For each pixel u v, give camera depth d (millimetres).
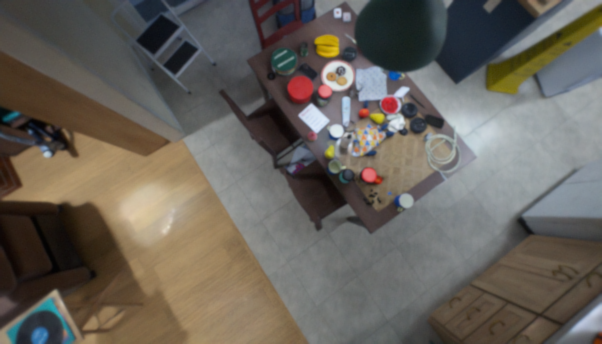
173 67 2271
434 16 801
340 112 1632
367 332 2059
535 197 2266
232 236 2208
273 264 2162
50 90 1283
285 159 2340
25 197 2279
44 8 1285
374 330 2061
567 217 1765
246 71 2515
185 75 2509
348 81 1659
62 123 1495
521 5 1662
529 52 2103
